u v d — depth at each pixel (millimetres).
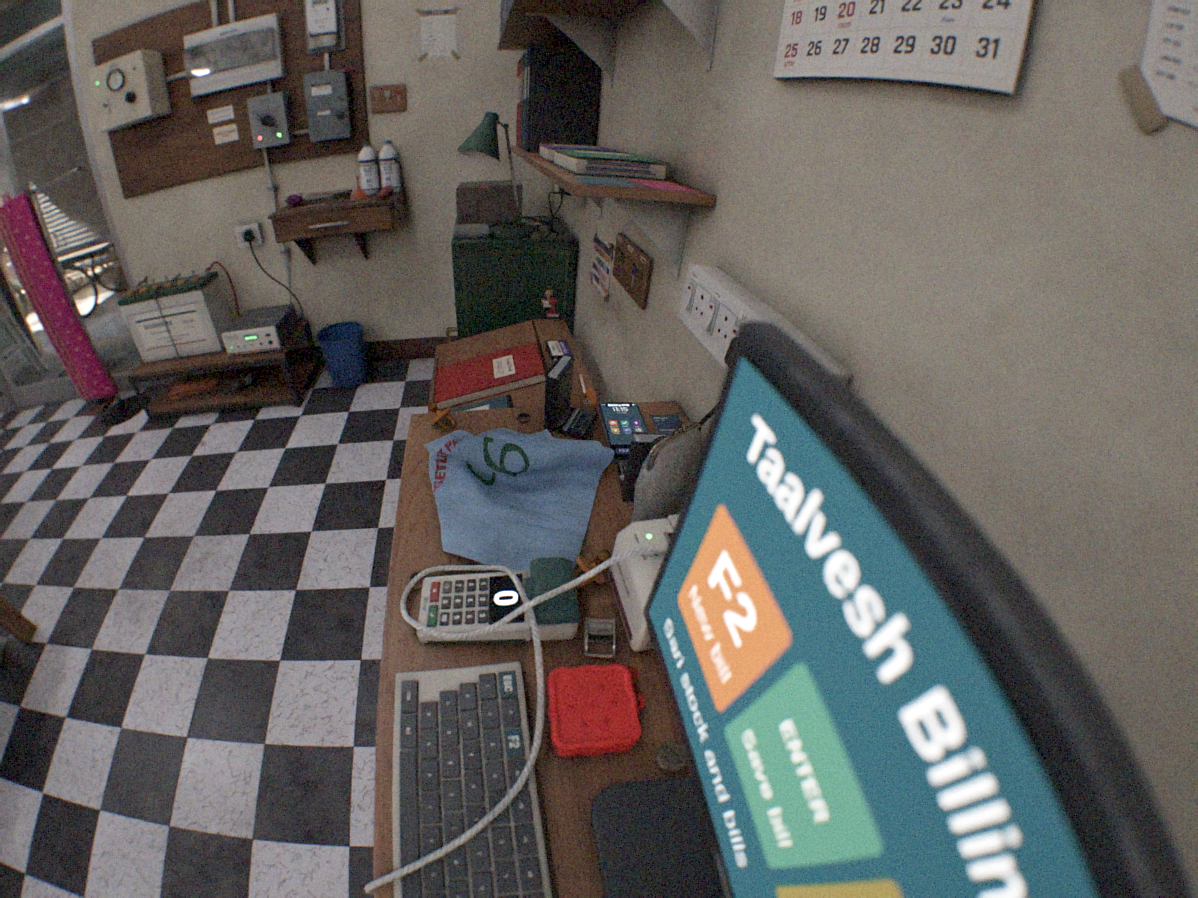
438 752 363
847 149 347
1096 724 52
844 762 129
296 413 2021
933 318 297
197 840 709
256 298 2034
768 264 520
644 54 761
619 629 486
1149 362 131
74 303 1564
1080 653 173
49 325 1580
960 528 100
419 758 359
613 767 371
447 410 736
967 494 280
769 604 186
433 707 394
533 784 342
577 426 749
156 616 1155
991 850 64
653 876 285
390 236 1971
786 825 158
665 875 285
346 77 1403
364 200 1638
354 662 1140
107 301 4127
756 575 197
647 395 1016
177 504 1531
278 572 1344
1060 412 197
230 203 1692
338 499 1610
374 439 1888
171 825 717
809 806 145
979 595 87
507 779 346
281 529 1482
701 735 254
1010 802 64
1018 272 212
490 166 1827
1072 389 186
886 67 258
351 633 1208
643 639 438
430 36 1399
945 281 278
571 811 339
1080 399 181
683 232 737
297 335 2026
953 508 106
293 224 1580
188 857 671
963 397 278
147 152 1402
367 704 1054
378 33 1351
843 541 140
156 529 1424
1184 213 87
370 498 1623
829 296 422
